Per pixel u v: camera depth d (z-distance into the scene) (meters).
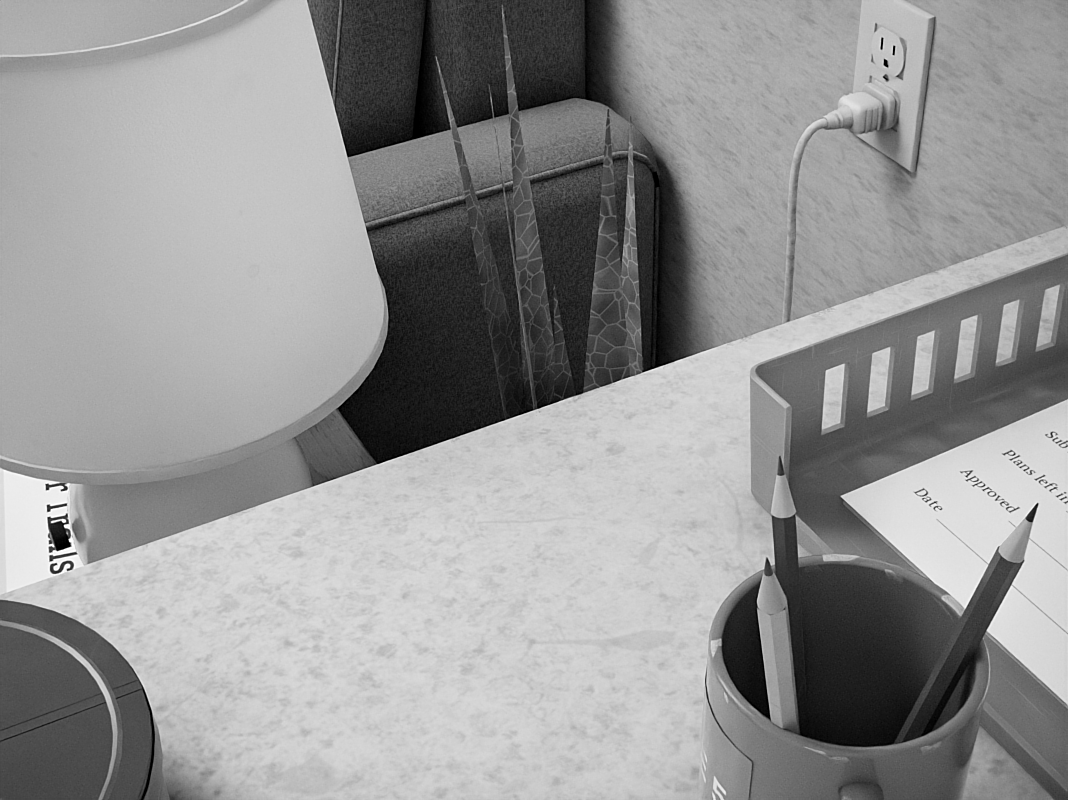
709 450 0.684
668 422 0.701
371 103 1.342
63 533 0.842
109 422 0.699
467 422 1.382
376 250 1.246
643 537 0.641
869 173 1.115
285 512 0.661
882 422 0.676
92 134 0.634
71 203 0.647
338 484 0.674
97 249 0.658
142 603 0.619
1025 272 0.672
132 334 0.680
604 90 1.443
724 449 0.684
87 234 0.654
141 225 0.657
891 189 1.098
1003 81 0.959
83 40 0.815
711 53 1.256
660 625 0.600
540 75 1.378
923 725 0.469
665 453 0.683
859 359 0.649
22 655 0.508
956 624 0.466
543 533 0.645
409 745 0.557
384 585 0.623
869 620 0.496
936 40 1.004
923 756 0.427
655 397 0.716
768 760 0.439
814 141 1.165
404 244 1.255
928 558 0.613
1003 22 0.943
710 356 0.740
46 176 0.641
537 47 1.361
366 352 0.774
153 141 0.643
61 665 0.504
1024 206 0.978
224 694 0.579
